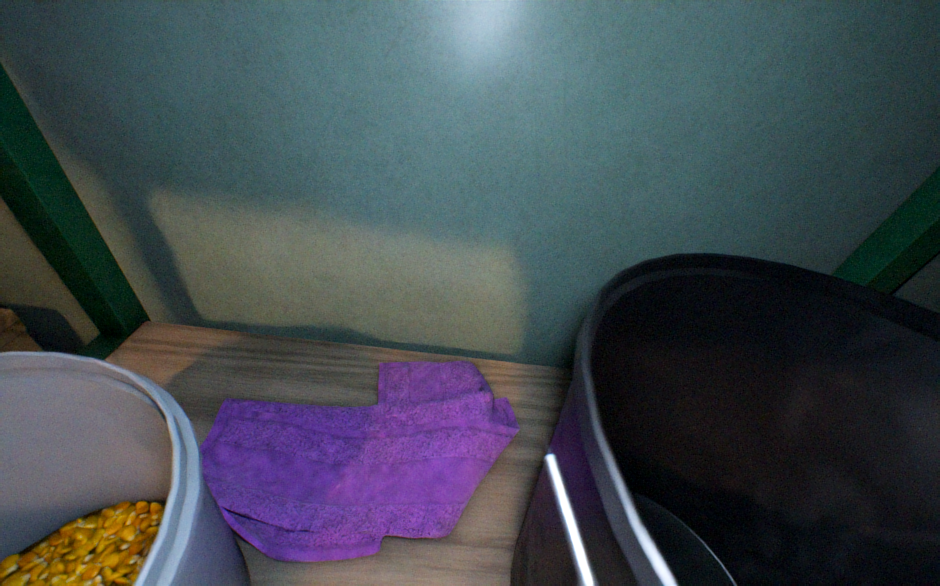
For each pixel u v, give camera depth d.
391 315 0.539
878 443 0.233
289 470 0.322
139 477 0.251
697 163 0.386
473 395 0.366
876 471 0.236
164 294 0.520
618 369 0.257
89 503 0.254
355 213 0.431
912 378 0.217
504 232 0.444
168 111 0.362
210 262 0.482
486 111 0.357
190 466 0.159
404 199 0.419
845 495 0.250
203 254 0.474
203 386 0.389
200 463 0.164
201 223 0.444
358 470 0.330
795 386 0.256
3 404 0.191
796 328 0.241
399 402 0.378
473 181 0.403
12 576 0.228
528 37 0.318
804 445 0.264
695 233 0.441
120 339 0.421
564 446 0.157
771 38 0.315
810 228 0.433
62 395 0.197
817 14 0.304
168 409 0.168
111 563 0.235
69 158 0.395
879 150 0.374
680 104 0.350
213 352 0.425
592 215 0.428
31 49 0.330
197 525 0.164
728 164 0.386
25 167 0.301
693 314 0.246
